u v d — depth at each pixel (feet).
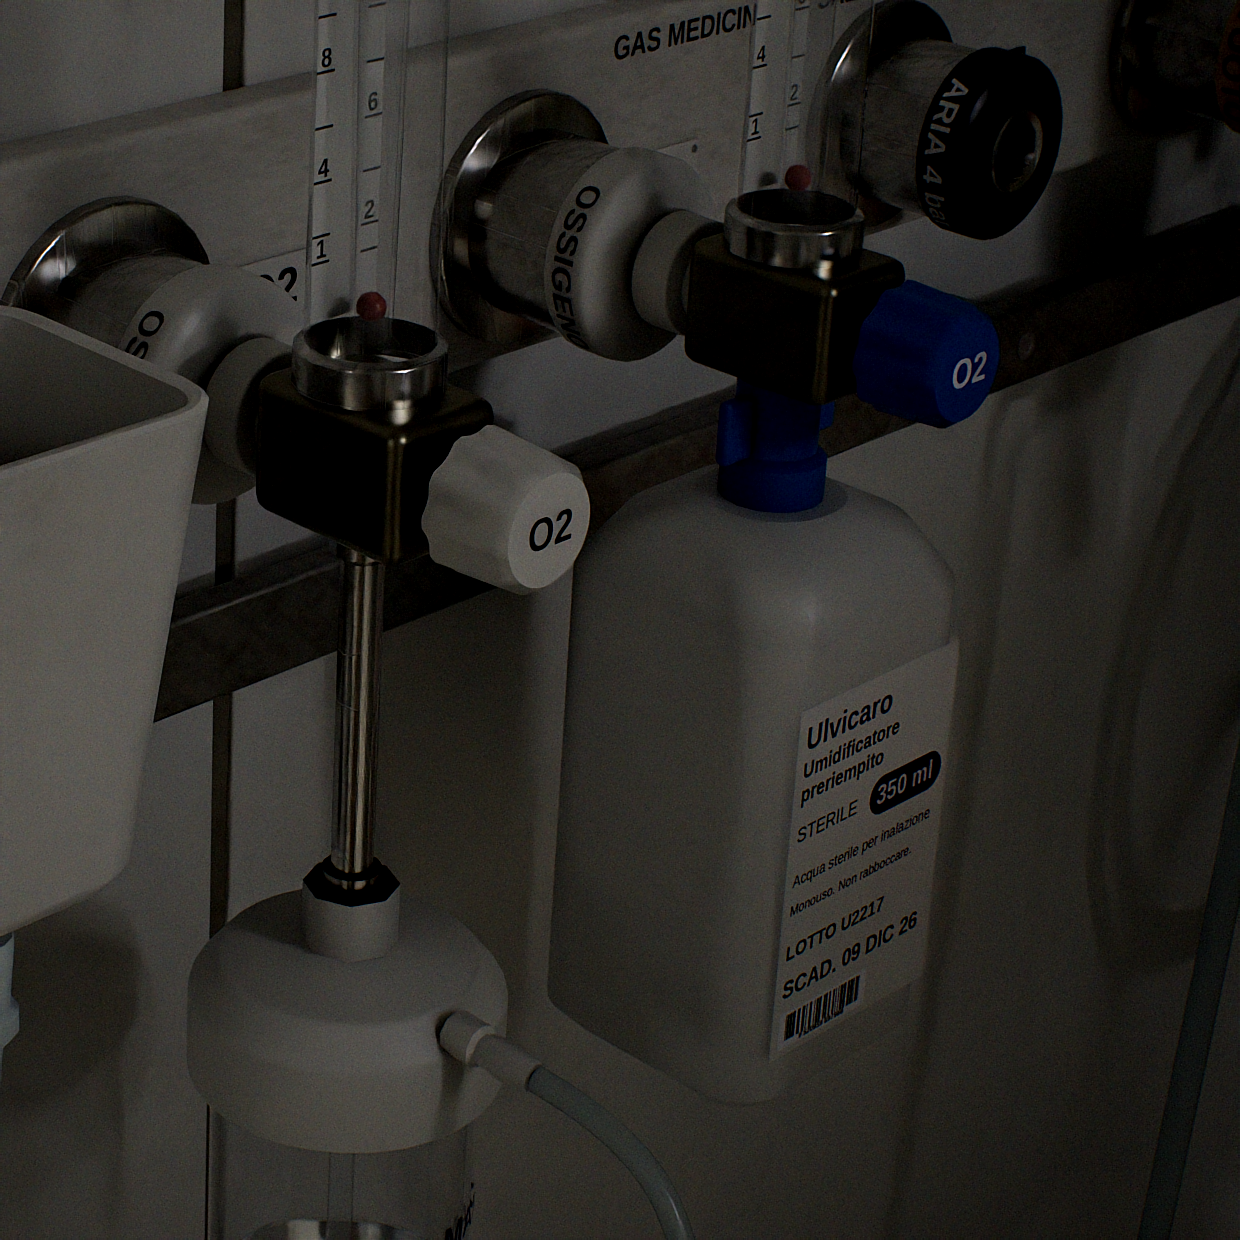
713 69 2.829
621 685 2.574
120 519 1.972
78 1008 2.703
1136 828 3.921
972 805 3.630
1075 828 3.814
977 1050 3.810
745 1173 3.529
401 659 2.859
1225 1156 4.386
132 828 2.110
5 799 2.001
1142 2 3.250
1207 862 4.081
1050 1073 3.957
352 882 2.328
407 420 2.141
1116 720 3.804
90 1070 2.737
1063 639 3.660
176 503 2.003
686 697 2.523
